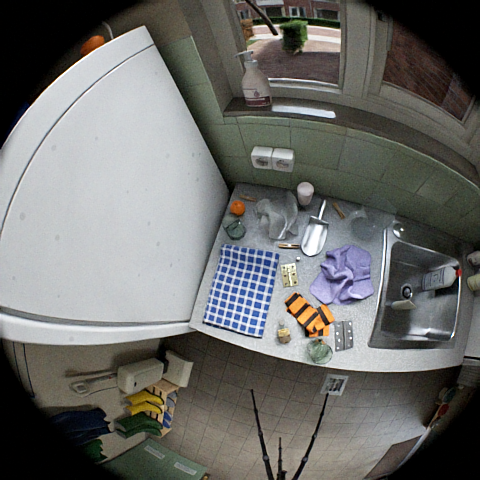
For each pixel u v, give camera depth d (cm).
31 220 13.0
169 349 147.9
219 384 131.1
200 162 54.7
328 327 54.9
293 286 61.5
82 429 31.6
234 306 62.3
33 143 9.3
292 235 67.1
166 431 107.2
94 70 12.3
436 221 52.0
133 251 37.4
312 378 120.9
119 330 34.6
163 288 50.7
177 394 131.6
